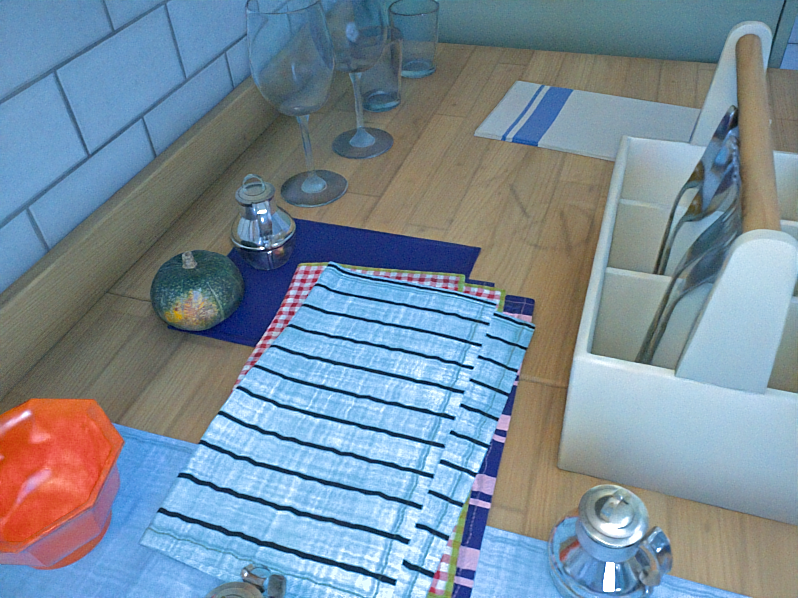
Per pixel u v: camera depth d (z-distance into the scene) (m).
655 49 0.927
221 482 0.438
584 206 0.667
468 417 0.472
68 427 0.430
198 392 0.515
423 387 0.491
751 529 0.410
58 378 0.534
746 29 0.475
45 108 0.535
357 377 0.501
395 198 0.696
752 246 0.301
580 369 0.383
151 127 0.655
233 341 0.552
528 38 0.972
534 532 0.416
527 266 0.604
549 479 0.443
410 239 0.640
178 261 0.556
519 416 0.482
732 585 0.386
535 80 0.881
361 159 0.757
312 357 0.518
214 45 0.727
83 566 0.414
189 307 0.531
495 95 0.856
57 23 0.531
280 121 0.835
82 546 0.415
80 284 0.575
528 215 0.661
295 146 0.787
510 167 0.728
